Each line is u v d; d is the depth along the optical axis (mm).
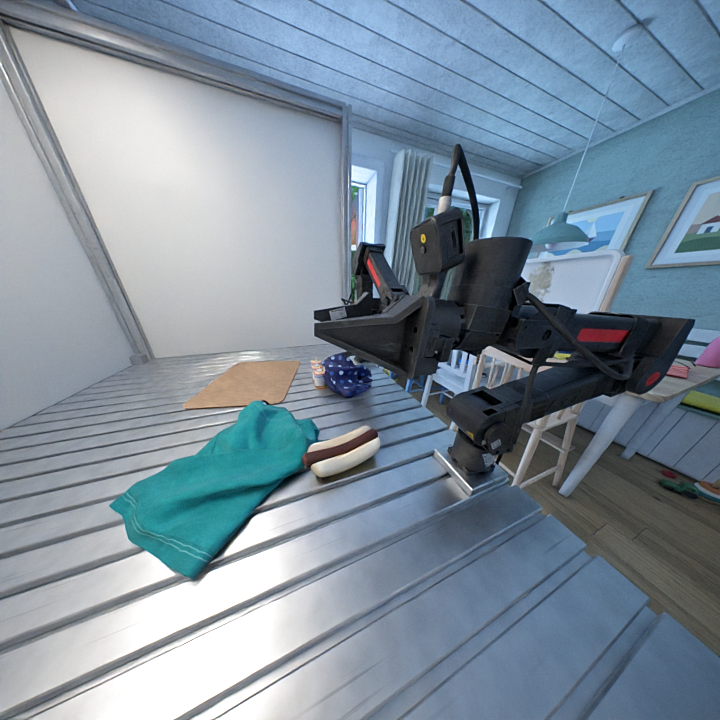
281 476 298
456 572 214
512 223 2217
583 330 229
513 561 223
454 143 1619
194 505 264
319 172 793
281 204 791
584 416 1581
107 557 223
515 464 1263
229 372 702
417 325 127
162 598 193
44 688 149
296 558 223
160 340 827
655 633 177
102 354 652
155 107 598
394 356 154
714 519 969
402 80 1136
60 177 566
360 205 1919
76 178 599
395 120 1406
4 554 227
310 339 1052
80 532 247
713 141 1170
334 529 250
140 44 533
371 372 726
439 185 1820
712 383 1260
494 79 1125
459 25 898
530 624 181
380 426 440
